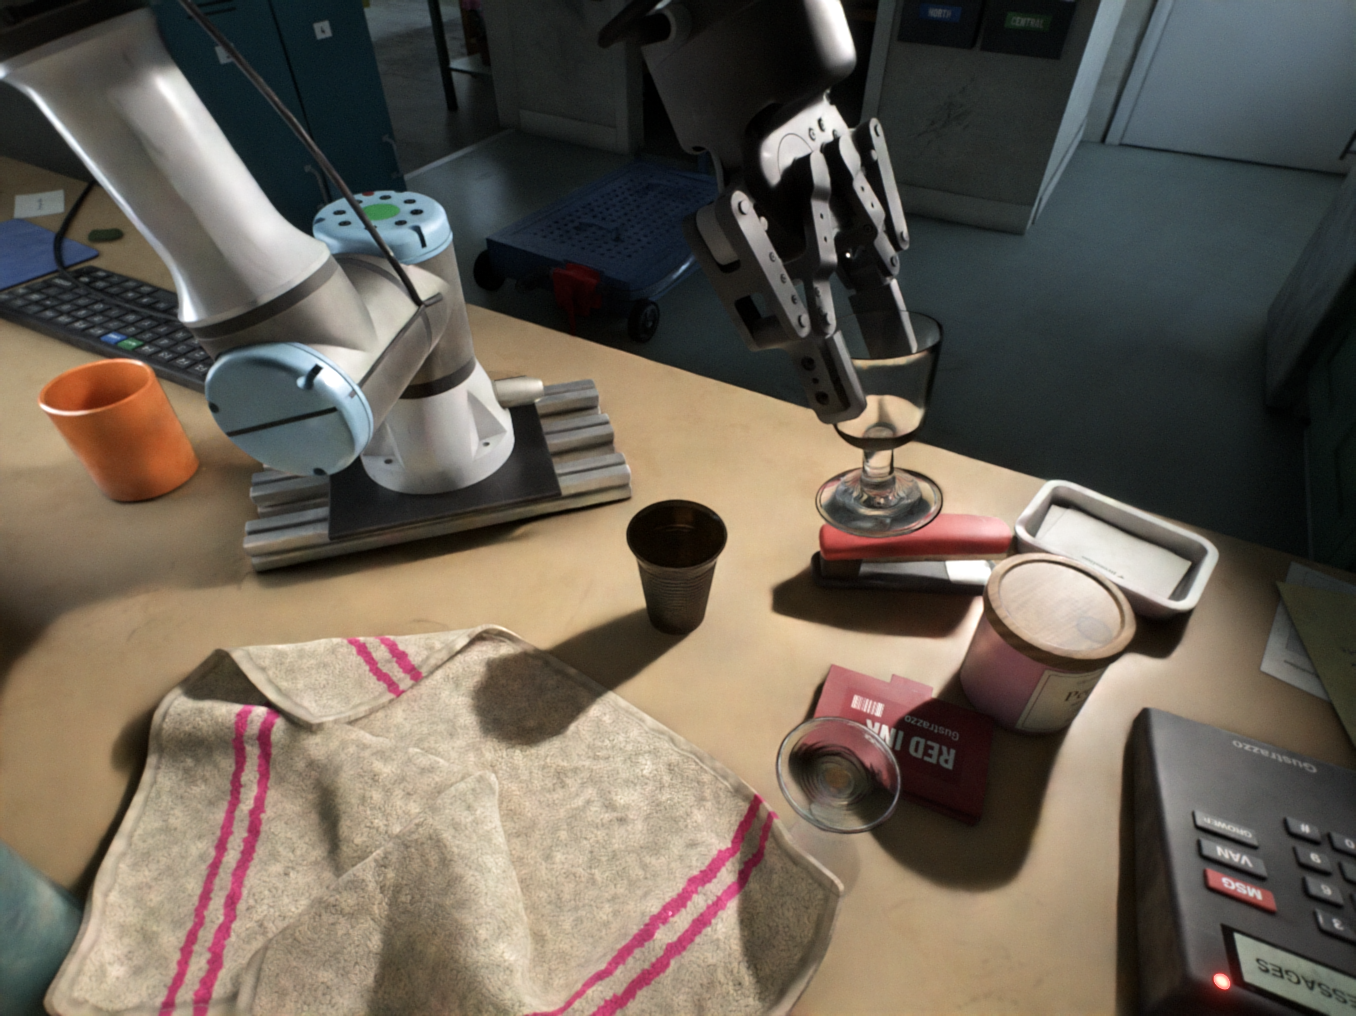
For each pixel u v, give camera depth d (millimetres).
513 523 673
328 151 2293
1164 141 3472
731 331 2354
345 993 406
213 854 460
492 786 472
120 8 368
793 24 278
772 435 767
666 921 418
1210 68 3262
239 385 445
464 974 383
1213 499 1817
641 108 3401
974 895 452
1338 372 1757
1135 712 542
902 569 627
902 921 442
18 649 573
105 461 653
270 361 433
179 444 690
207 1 1895
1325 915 400
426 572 630
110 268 1004
